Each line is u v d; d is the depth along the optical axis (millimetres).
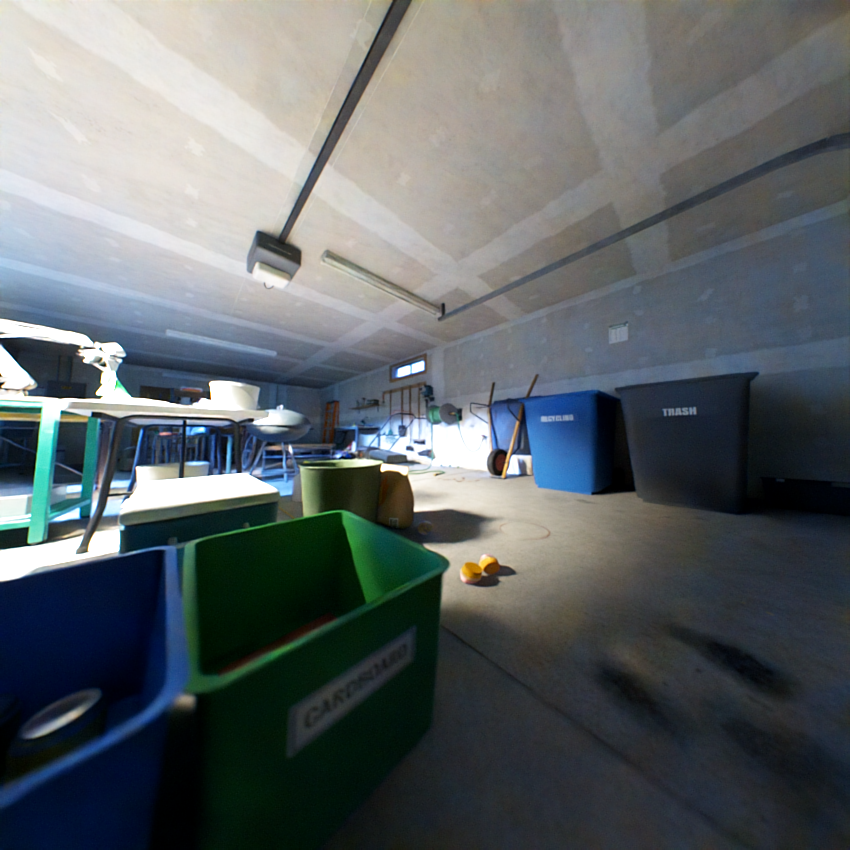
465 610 612
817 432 1542
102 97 1047
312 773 251
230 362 4699
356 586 572
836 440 1496
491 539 1037
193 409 1087
